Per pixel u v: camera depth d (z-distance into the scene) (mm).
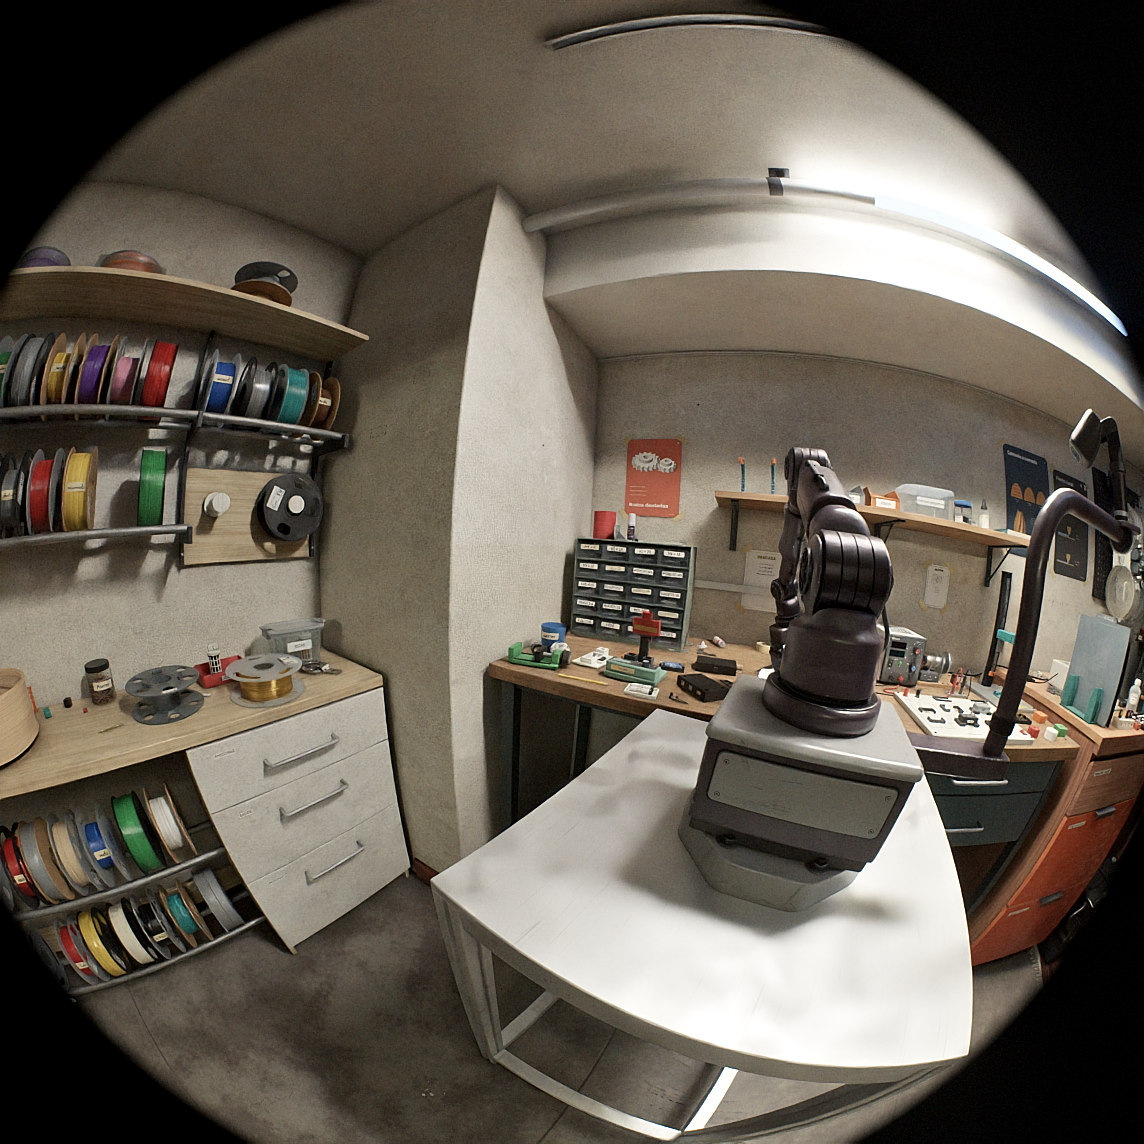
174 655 670
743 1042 103
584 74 230
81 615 409
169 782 609
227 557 791
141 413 402
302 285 767
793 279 622
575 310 999
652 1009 152
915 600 898
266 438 795
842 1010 95
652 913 253
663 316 972
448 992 616
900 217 336
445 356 757
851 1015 86
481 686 947
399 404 841
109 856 251
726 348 1096
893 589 940
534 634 1164
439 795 923
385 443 876
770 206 552
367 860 873
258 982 422
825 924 193
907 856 233
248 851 543
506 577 992
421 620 862
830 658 265
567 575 1324
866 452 934
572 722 1553
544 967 198
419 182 589
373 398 894
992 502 678
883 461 906
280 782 651
